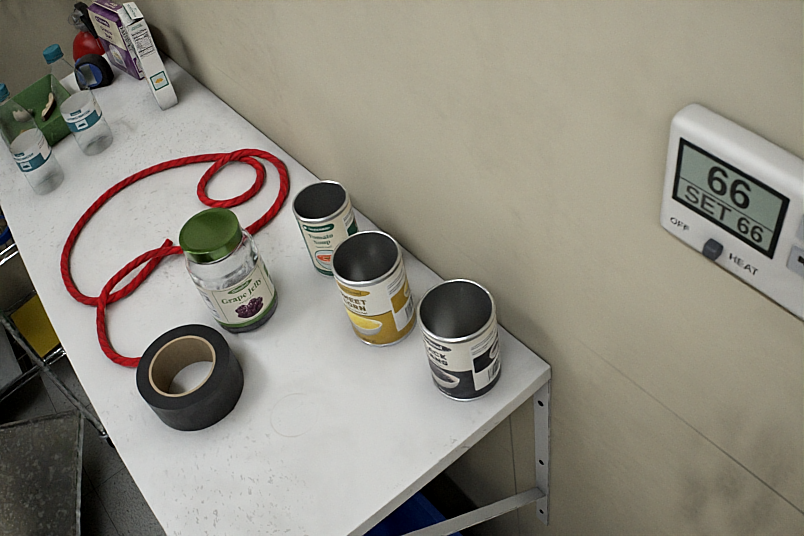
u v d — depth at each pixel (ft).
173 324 2.879
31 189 3.714
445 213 2.489
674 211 1.403
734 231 1.286
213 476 2.377
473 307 2.423
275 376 2.634
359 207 3.155
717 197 1.274
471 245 2.469
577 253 1.956
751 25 1.090
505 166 1.999
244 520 2.249
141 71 4.258
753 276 1.310
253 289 2.663
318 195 2.866
